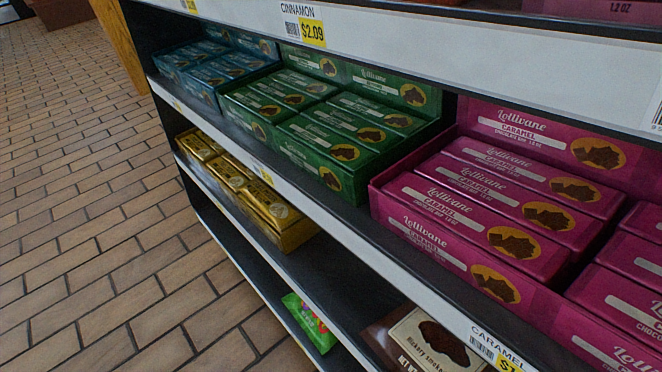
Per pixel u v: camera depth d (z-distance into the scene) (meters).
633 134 0.124
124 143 1.627
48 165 1.579
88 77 2.505
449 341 0.360
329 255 0.501
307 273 0.483
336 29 0.219
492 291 0.230
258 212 0.543
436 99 0.333
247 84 0.500
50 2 4.022
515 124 0.284
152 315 0.881
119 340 0.841
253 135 0.447
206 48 0.665
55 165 1.569
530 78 0.142
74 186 1.408
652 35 0.108
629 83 0.117
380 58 0.201
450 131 0.326
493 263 0.216
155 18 0.668
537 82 0.140
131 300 0.927
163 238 1.091
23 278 1.053
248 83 0.508
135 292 0.945
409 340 0.372
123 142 1.637
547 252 0.216
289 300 0.639
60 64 2.904
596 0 0.129
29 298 0.988
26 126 1.978
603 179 0.253
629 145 0.229
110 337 0.851
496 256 0.221
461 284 0.247
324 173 0.338
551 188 0.255
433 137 0.347
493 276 0.222
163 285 0.949
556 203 0.244
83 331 0.876
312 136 0.363
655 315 0.178
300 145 0.351
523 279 0.204
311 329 0.589
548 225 0.231
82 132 1.796
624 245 0.211
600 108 0.128
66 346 0.851
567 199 0.246
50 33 4.042
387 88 0.379
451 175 0.283
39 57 3.214
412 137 0.326
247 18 0.301
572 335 0.195
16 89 2.557
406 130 0.344
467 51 0.157
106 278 1.001
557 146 0.266
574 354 0.202
